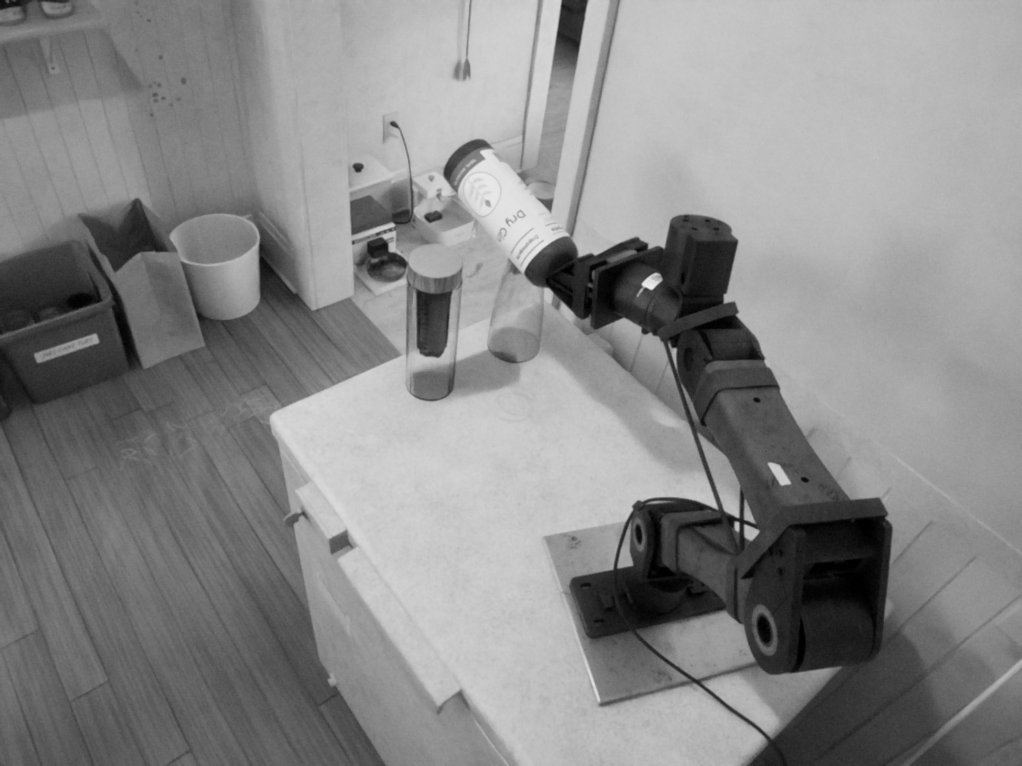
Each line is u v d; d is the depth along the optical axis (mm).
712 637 854
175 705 1533
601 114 1093
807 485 553
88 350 2022
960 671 968
